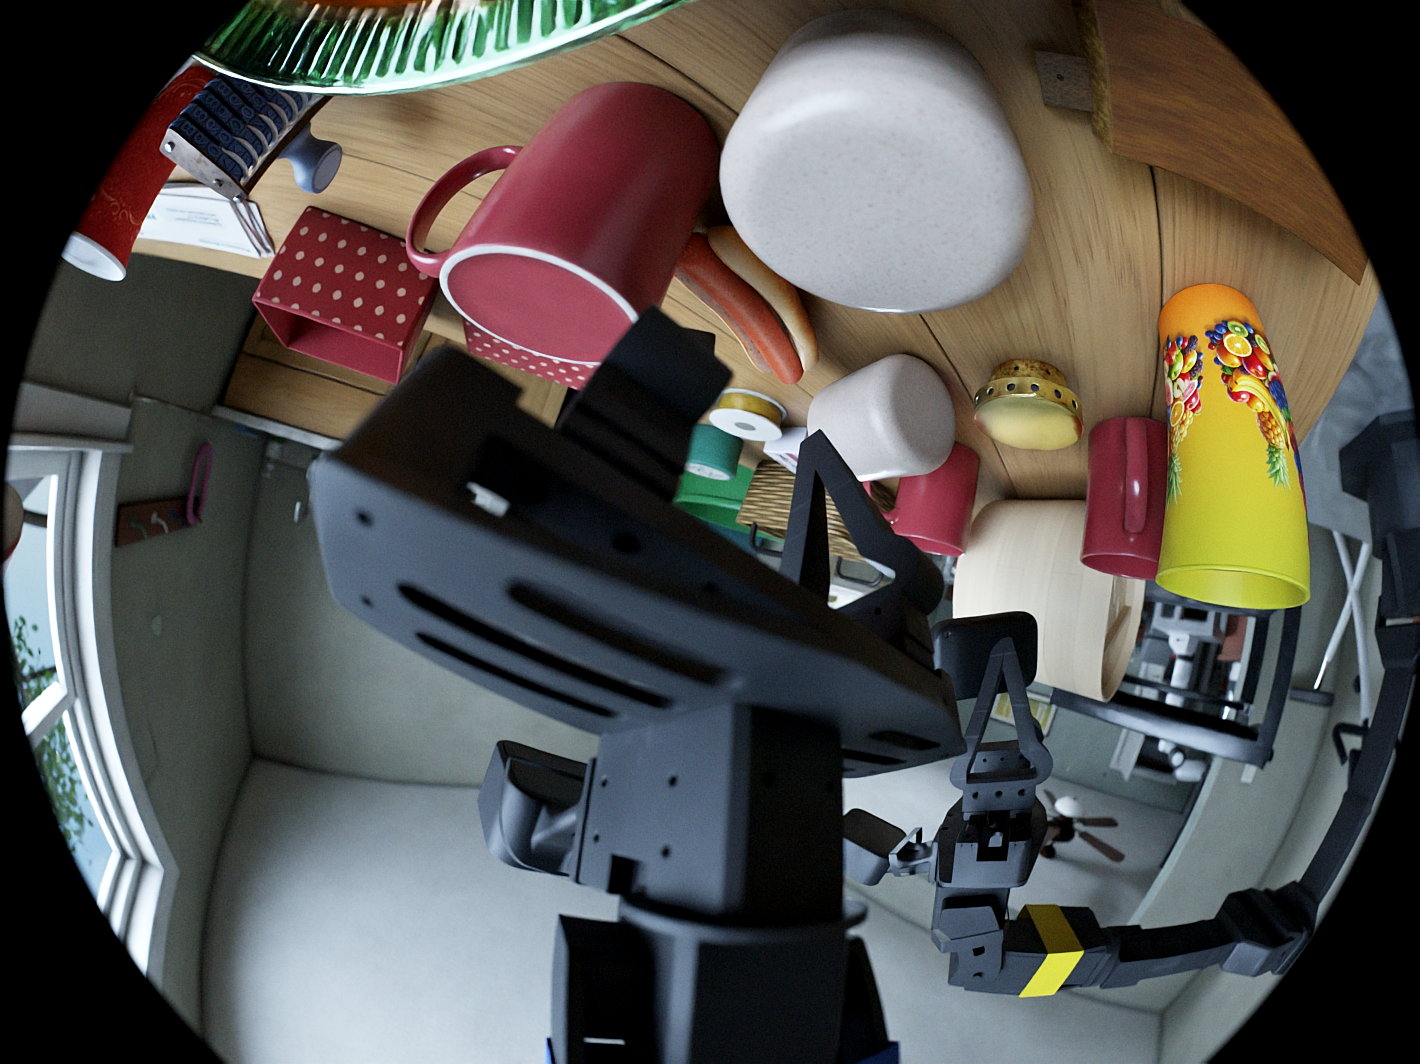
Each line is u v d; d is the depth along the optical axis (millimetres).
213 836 385
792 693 55
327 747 1226
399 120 84
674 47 70
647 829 58
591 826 69
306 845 758
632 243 100
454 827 1375
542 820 86
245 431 676
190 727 450
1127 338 122
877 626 101
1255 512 51
